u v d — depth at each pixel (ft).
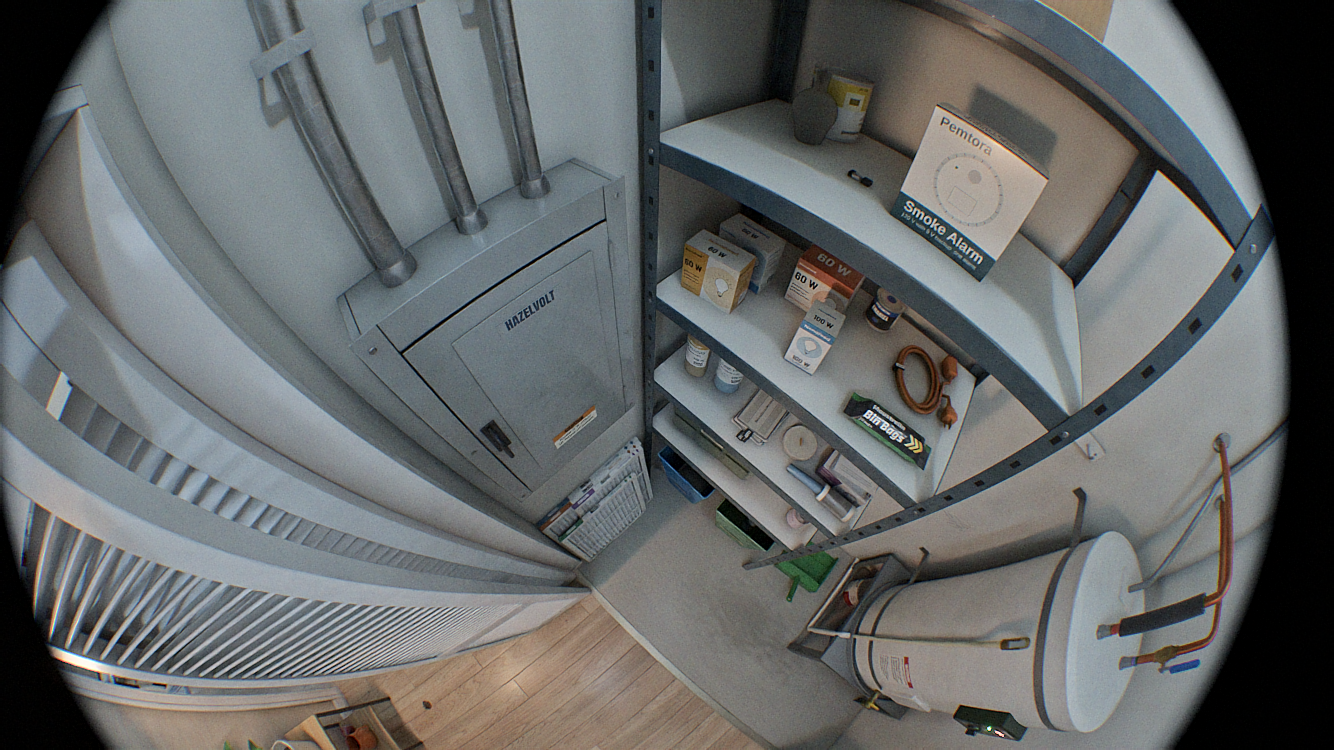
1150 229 0.622
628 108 1.531
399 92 0.833
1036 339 0.975
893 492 1.853
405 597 1.090
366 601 0.917
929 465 1.855
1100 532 1.505
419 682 4.355
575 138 1.463
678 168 1.644
